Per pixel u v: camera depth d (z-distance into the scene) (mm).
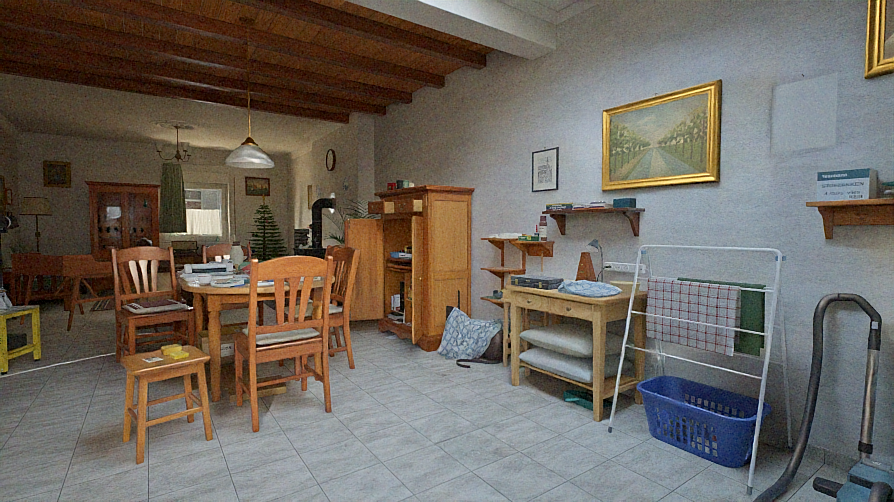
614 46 2892
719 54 2366
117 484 1868
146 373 2037
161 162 8372
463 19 2820
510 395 2867
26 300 5021
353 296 4486
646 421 2479
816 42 2024
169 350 2265
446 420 2493
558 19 3257
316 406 2690
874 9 1841
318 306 3117
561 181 3290
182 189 8500
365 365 3499
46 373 3307
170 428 2393
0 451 2146
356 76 4536
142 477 1921
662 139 2615
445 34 3558
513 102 3696
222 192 9089
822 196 1902
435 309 3926
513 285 3005
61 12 3196
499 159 3861
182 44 3749
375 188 5970
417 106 4997
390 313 4576
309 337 2589
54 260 4666
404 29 3469
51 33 3294
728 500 1757
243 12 3196
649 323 2341
